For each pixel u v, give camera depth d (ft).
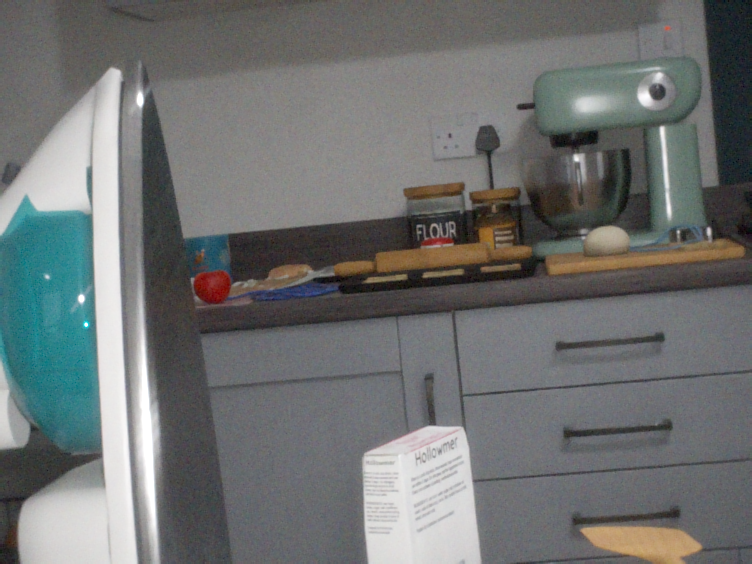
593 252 9.141
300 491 9.173
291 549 9.207
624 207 10.053
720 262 8.717
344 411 9.108
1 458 11.371
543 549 9.015
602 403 8.912
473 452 9.013
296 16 10.888
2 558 11.431
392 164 10.901
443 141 10.820
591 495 8.961
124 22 11.019
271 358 9.093
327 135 10.932
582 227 10.012
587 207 9.882
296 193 10.988
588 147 10.751
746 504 8.873
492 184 10.733
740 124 10.609
